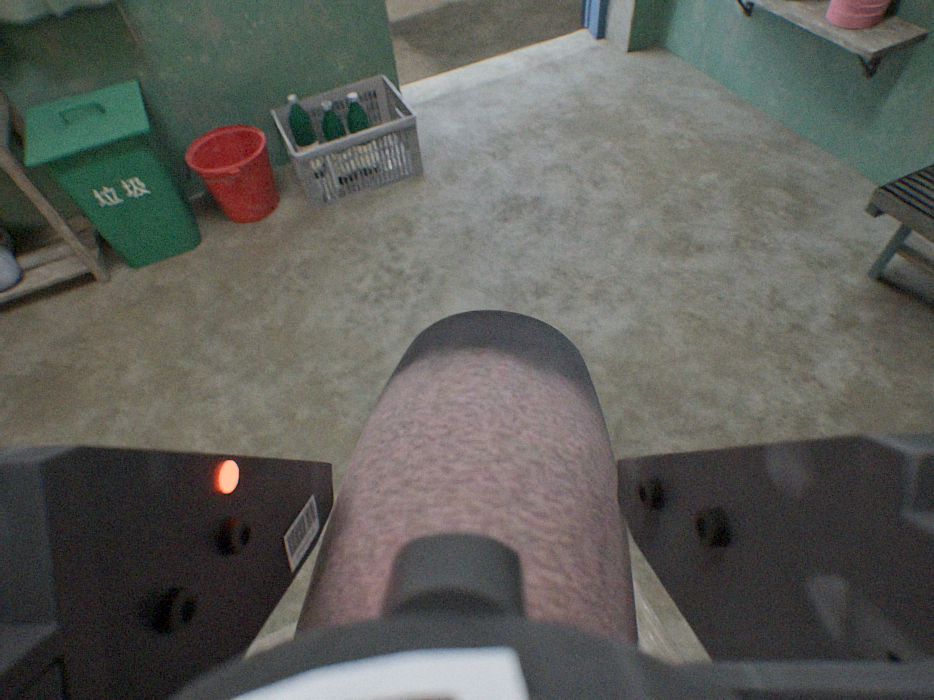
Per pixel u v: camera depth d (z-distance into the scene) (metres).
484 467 0.121
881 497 0.057
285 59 1.834
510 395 0.137
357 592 0.109
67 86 1.635
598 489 0.130
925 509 0.055
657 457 0.107
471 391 0.137
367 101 2.055
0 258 1.702
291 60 1.844
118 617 0.068
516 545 0.110
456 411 0.133
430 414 0.134
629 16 2.283
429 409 0.136
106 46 1.607
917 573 0.052
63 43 1.562
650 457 0.110
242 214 1.872
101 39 1.591
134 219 1.685
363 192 1.947
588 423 0.143
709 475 0.089
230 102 1.855
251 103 1.886
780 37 1.885
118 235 1.700
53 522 0.058
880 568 0.057
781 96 1.967
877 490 0.057
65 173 1.508
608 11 2.387
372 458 0.134
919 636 0.052
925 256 1.441
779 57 1.916
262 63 1.813
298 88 1.917
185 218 1.767
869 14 1.499
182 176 1.960
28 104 1.626
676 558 0.101
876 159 1.752
